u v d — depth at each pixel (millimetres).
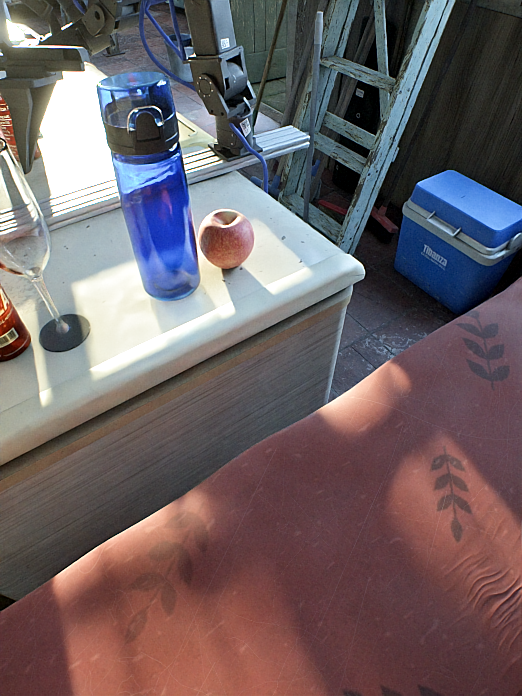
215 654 259
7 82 298
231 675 252
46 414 420
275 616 272
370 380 392
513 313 446
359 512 315
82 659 260
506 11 1489
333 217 2195
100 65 3869
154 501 666
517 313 446
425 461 342
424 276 1809
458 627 267
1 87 300
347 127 1771
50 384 443
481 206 1537
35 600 277
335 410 368
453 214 1552
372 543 302
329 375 746
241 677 251
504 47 1539
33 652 258
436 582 285
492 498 323
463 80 1718
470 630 266
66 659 259
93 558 298
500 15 1501
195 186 698
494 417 368
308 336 616
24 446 422
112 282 545
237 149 704
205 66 625
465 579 286
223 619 271
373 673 252
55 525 548
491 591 281
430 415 367
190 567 288
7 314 433
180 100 3266
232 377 569
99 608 279
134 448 541
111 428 483
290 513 313
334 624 270
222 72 619
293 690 247
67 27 702
